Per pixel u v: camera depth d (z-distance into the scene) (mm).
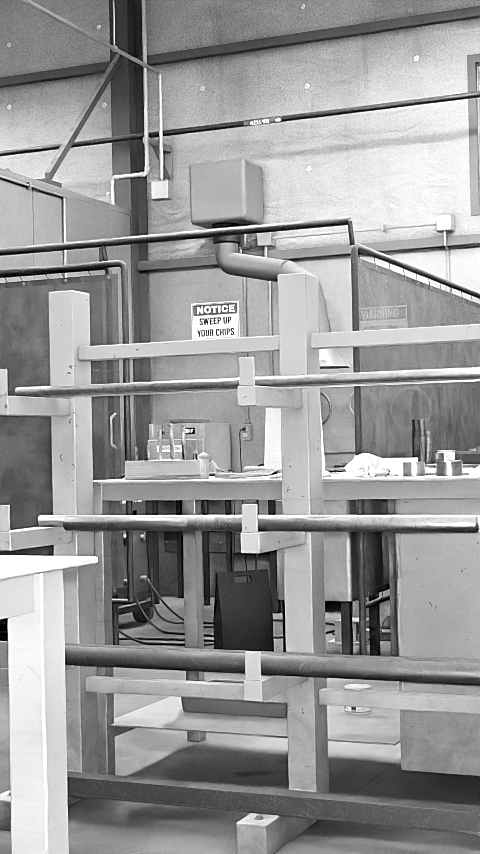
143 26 8943
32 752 1577
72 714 3900
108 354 3892
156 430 8808
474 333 3474
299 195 8924
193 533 4624
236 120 9101
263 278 8686
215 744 4571
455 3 8515
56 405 3838
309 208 8892
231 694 3737
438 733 3692
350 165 8784
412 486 3661
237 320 9085
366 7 8743
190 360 9223
